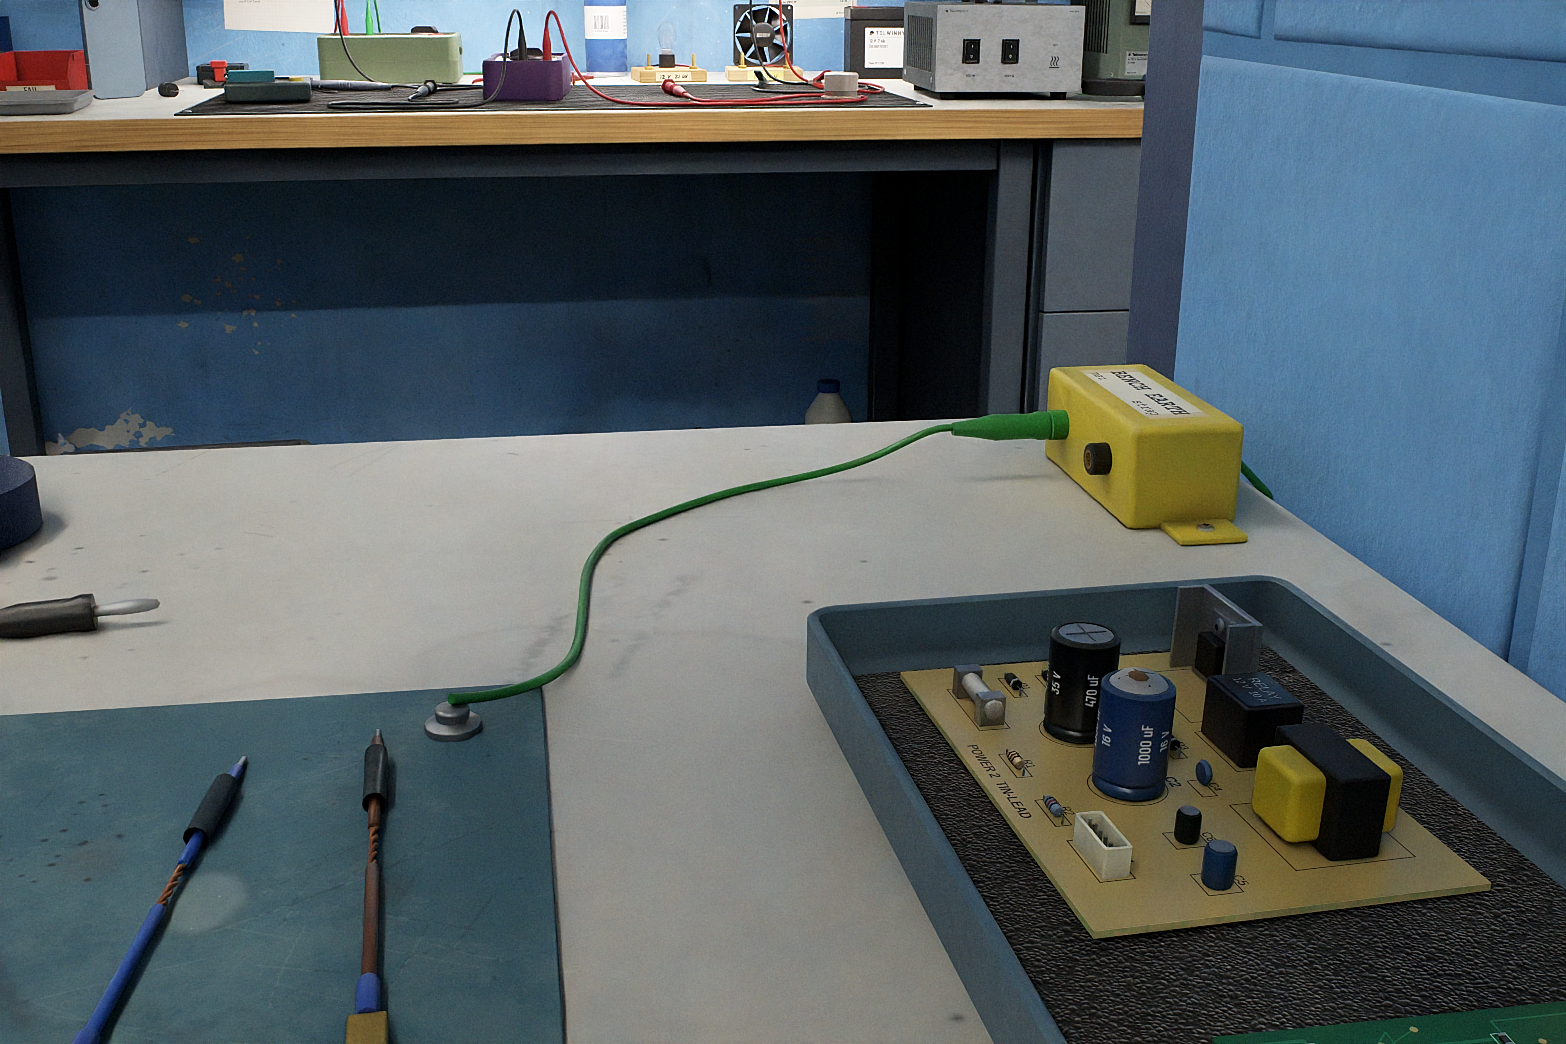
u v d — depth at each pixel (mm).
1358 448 538
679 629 457
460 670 429
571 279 2403
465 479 591
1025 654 428
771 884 329
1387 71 511
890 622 419
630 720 401
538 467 605
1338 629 406
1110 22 2079
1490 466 464
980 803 353
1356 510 541
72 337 2311
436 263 2363
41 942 304
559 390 2454
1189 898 310
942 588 488
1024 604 425
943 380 2225
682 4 2302
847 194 2429
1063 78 1826
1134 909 305
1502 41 448
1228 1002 285
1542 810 331
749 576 497
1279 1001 285
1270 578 437
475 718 392
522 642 448
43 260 2271
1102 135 1749
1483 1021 275
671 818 355
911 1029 284
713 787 369
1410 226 500
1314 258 561
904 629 420
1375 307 523
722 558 512
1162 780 347
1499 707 410
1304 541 530
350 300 2359
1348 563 510
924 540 529
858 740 361
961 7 1789
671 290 2433
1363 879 318
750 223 2420
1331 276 550
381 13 2240
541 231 2373
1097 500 565
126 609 455
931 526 543
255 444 2277
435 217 2341
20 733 388
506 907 317
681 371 2475
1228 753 366
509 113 1645
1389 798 328
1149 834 333
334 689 418
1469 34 463
